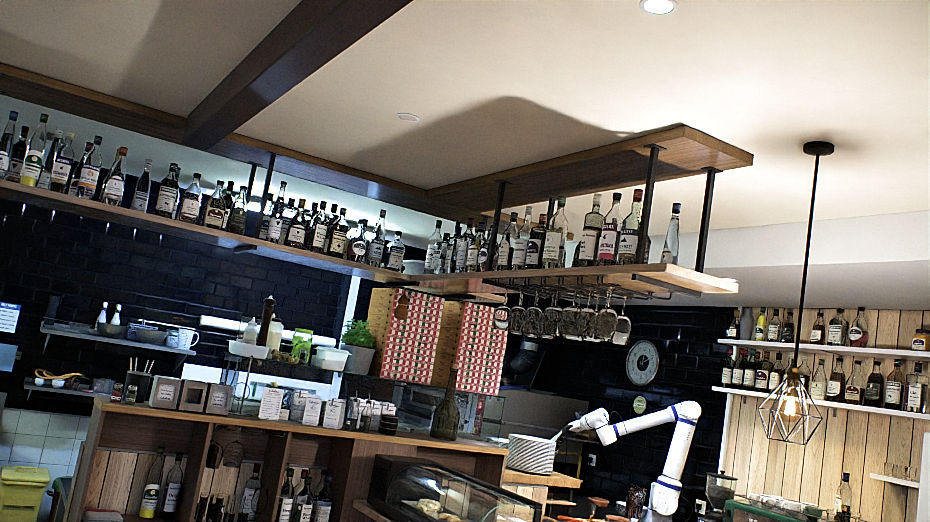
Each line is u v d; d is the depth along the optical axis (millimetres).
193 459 3635
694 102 2392
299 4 2146
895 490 4053
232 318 6536
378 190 4217
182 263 6346
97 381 5804
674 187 3354
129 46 2748
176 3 2309
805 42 1904
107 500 3559
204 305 6427
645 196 2704
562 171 3239
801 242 3535
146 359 6181
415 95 2753
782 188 3108
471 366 4567
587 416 5151
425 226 5325
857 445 4278
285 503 3714
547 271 3075
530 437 5153
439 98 2742
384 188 4141
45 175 3507
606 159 2971
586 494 6018
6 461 5668
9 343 5702
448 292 4417
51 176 3319
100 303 6021
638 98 2436
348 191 4377
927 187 2804
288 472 3754
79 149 4705
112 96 3400
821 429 4482
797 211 3402
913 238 3093
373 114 3051
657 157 2720
